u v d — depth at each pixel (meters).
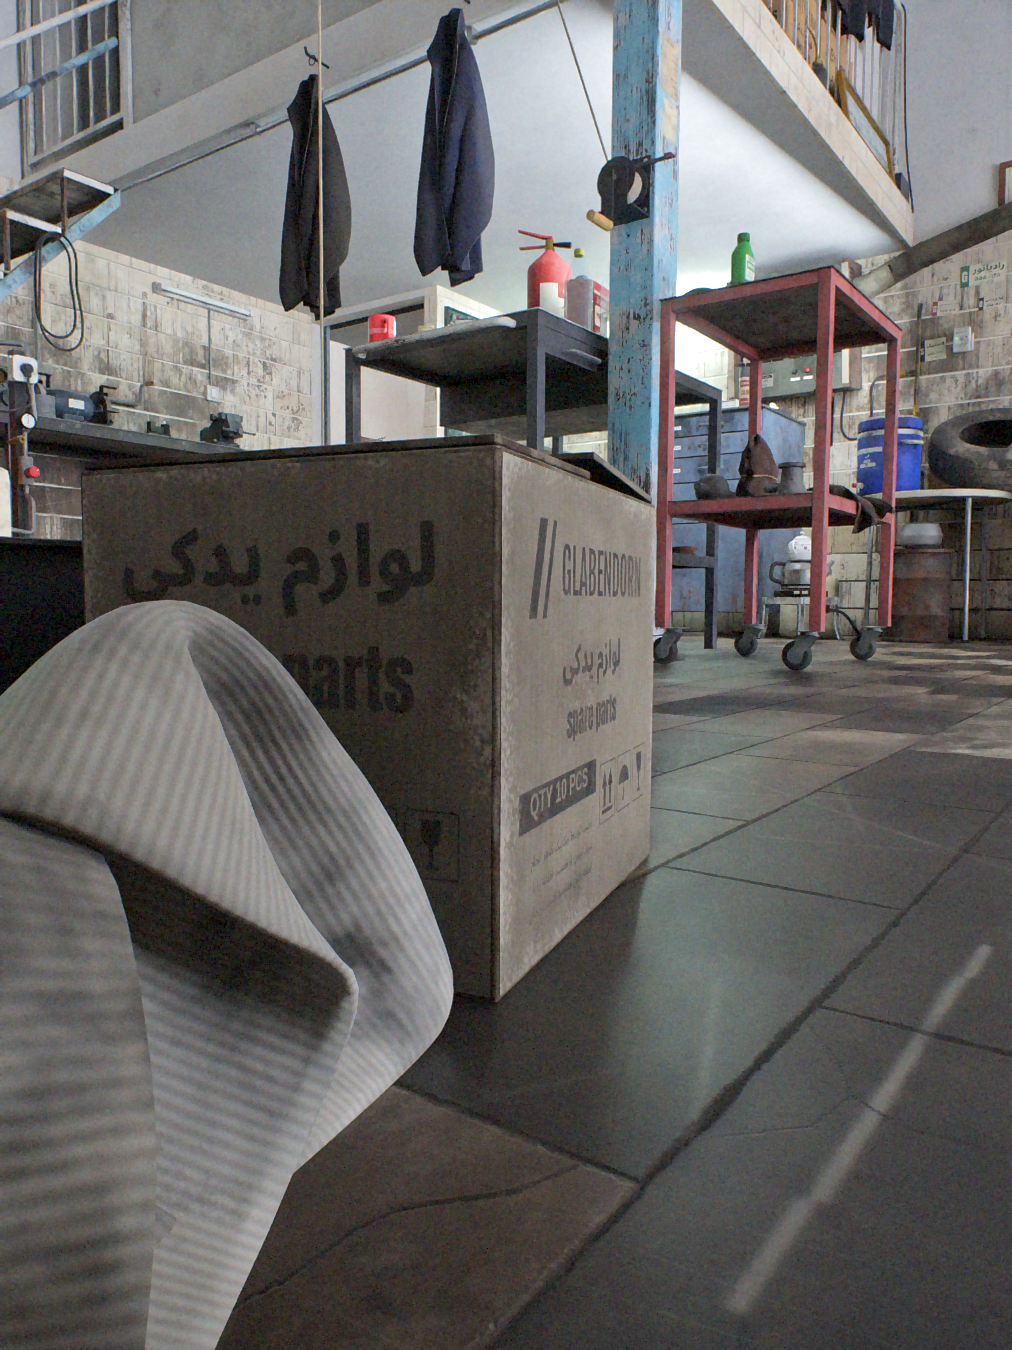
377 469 0.394
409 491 0.389
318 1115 0.294
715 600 3.434
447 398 3.198
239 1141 0.263
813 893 0.541
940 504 4.257
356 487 0.399
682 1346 0.210
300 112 3.140
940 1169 0.277
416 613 0.392
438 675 0.390
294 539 0.413
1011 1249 0.243
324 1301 0.223
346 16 3.176
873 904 0.521
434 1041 0.356
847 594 4.947
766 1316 0.219
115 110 4.763
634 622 0.563
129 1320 0.152
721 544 4.643
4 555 0.562
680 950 0.451
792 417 4.791
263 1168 0.259
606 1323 0.217
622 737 0.548
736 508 2.389
